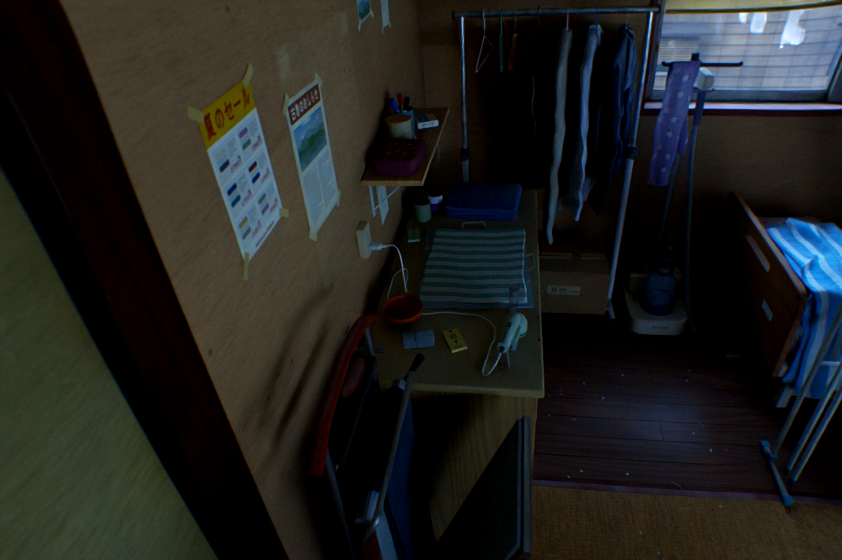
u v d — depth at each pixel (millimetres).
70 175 518
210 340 805
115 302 589
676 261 2915
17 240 486
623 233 2864
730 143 2511
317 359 1251
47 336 523
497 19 2354
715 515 1857
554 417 2270
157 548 699
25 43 466
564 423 2241
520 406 1379
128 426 645
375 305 1764
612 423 2225
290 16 1046
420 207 2034
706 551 1755
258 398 964
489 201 2060
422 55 2487
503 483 1207
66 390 548
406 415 1215
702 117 2464
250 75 896
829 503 1858
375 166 1560
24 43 465
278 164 1018
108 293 577
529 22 2342
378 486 1039
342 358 999
